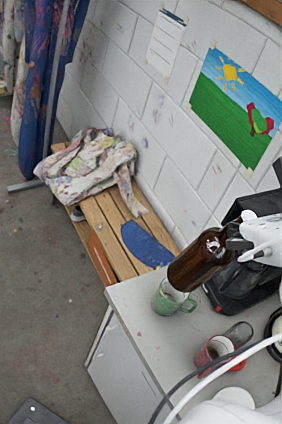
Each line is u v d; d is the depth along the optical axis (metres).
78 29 1.672
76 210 1.987
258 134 1.127
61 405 1.457
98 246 1.777
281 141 1.050
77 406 1.474
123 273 1.528
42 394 1.470
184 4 1.238
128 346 1.006
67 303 1.842
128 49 1.686
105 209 1.740
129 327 0.896
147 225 1.741
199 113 1.361
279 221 0.433
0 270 1.860
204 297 1.010
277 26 0.910
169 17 1.340
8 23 2.095
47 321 1.743
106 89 1.985
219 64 1.189
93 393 1.542
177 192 1.625
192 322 0.946
